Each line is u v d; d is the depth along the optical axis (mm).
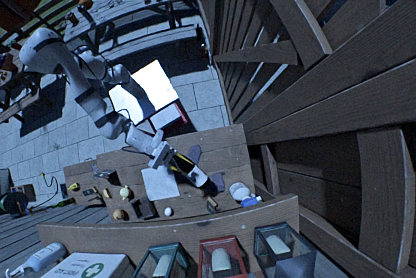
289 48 341
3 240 500
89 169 1256
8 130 1803
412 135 115
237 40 788
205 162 861
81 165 1258
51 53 200
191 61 1827
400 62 95
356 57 156
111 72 562
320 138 356
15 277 163
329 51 226
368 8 119
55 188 1757
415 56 77
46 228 332
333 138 303
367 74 147
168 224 341
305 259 187
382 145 150
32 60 183
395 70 104
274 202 345
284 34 368
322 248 310
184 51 1834
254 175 1139
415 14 61
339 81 210
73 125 1798
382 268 130
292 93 388
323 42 227
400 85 103
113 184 855
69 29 1093
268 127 627
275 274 193
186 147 864
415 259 98
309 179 437
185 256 325
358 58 153
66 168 1256
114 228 335
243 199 615
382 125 143
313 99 305
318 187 389
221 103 1803
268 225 329
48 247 287
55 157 1778
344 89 205
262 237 282
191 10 1872
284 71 449
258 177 1042
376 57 123
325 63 229
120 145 1784
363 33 127
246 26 603
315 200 407
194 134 867
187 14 1867
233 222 336
